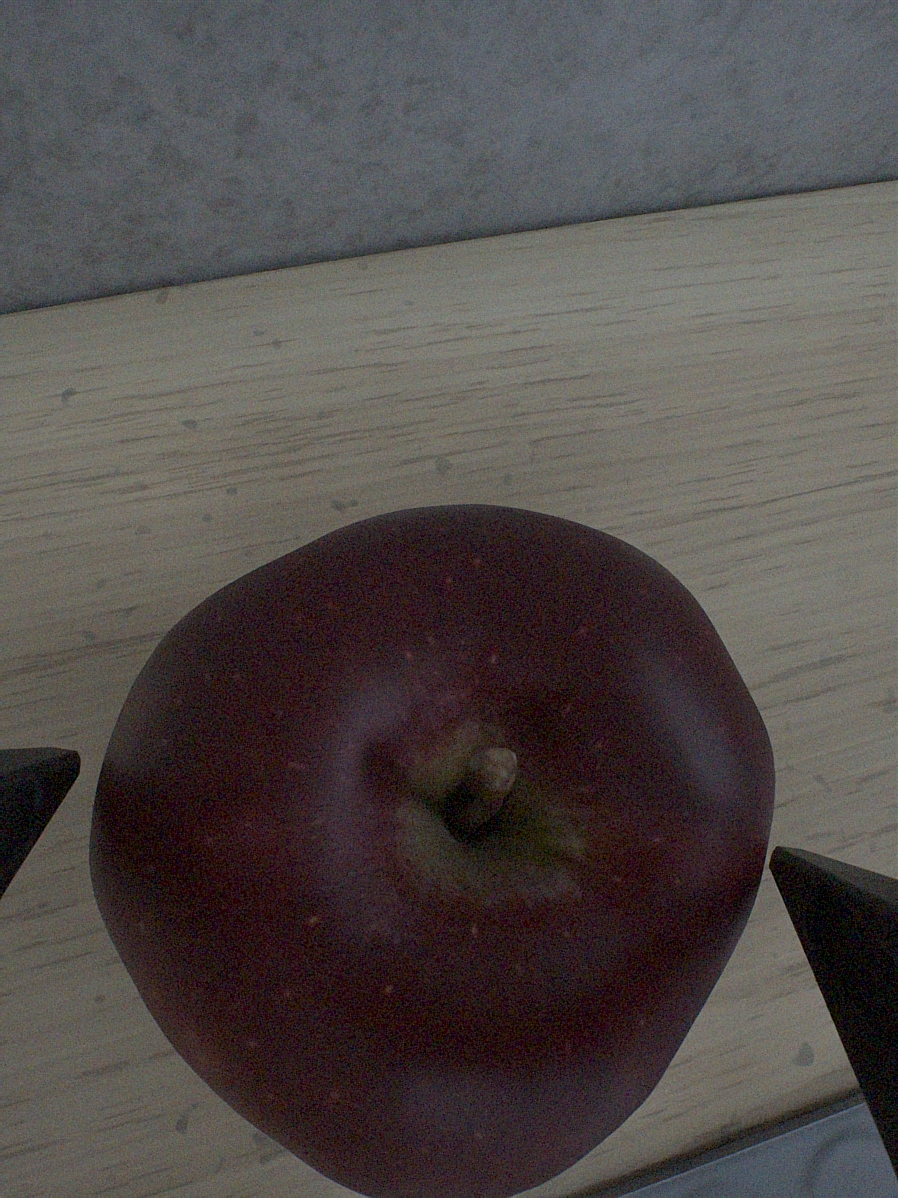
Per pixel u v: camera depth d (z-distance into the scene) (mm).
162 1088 139
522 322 190
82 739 154
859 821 165
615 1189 141
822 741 169
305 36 137
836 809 166
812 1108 149
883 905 75
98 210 161
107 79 135
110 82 136
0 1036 139
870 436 192
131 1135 137
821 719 171
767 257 204
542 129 172
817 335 198
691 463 185
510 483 178
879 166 213
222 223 173
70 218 161
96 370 176
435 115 161
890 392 196
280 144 158
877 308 203
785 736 169
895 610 180
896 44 173
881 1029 72
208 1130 138
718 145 190
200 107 145
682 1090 148
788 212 208
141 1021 142
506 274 194
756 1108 148
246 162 160
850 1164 143
